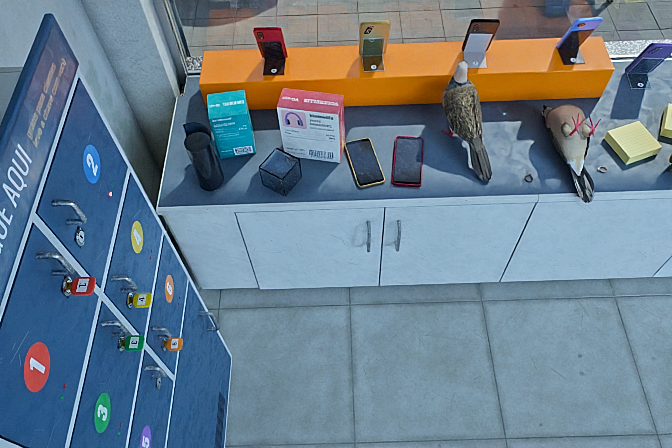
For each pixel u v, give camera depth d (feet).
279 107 4.685
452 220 5.157
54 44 2.391
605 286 6.422
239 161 5.187
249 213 4.993
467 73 5.207
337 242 5.441
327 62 5.338
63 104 2.454
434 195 4.922
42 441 2.218
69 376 2.448
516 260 5.817
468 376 5.915
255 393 5.881
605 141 5.192
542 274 6.091
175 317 3.985
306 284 6.173
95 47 4.995
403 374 5.946
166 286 3.805
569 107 4.942
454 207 4.981
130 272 3.180
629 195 4.872
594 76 5.251
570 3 9.100
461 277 6.110
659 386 5.804
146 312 3.413
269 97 5.389
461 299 6.387
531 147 5.179
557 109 4.962
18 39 3.796
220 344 5.361
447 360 6.013
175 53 5.559
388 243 5.477
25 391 2.113
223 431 5.367
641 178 4.957
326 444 5.592
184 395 4.141
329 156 5.097
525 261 5.839
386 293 6.452
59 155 2.425
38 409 2.197
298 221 5.118
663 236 5.474
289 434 5.652
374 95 5.395
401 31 8.861
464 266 5.902
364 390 5.867
